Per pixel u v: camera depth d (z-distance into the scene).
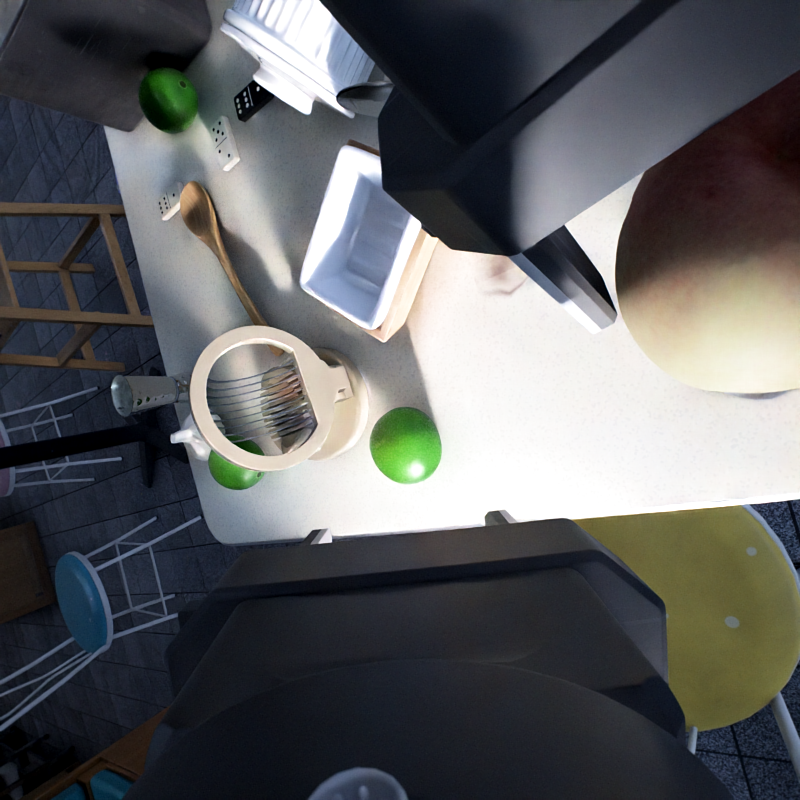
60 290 2.416
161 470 2.109
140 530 2.308
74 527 2.772
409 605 0.100
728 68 0.069
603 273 0.310
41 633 3.432
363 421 0.433
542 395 0.345
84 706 3.158
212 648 0.092
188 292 0.562
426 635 0.088
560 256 0.116
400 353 0.408
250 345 0.514
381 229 0.374
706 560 0.559
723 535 0.547
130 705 2.716
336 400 0.390
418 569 0.110
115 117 0.543
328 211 0.370
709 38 0.065
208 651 0.092
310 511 0.500
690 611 0.577
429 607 0.098
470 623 0.090
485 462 0.379
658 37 0.065
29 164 2.414
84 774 1.921
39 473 2.960
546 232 0.092
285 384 0.455
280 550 0.131
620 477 0.323
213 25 0.475
